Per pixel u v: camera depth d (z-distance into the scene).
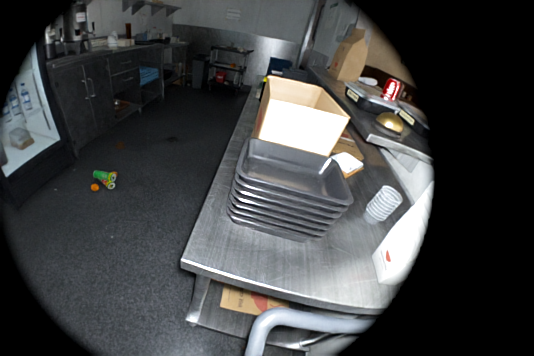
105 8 2.082
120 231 1.315
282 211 0.361
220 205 0.493
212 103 3.427
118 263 1.142
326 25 1.868
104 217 1.381
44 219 1.279
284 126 0.450
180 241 1.320
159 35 3.412
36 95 1.307
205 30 3.702
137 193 1.604
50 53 1.331
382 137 0.446
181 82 4.087
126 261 1.160
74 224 1.296
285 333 0.762
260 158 0.463
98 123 1.918
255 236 0.435
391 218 0.525
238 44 3.716
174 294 1.054
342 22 1.388
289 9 3.115
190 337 0.896
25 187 1.298
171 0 3.419
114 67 1.895
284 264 0.389
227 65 3.866
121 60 1.960
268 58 3.730
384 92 0.753
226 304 0.840
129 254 1.198
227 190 0.539
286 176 0.431
